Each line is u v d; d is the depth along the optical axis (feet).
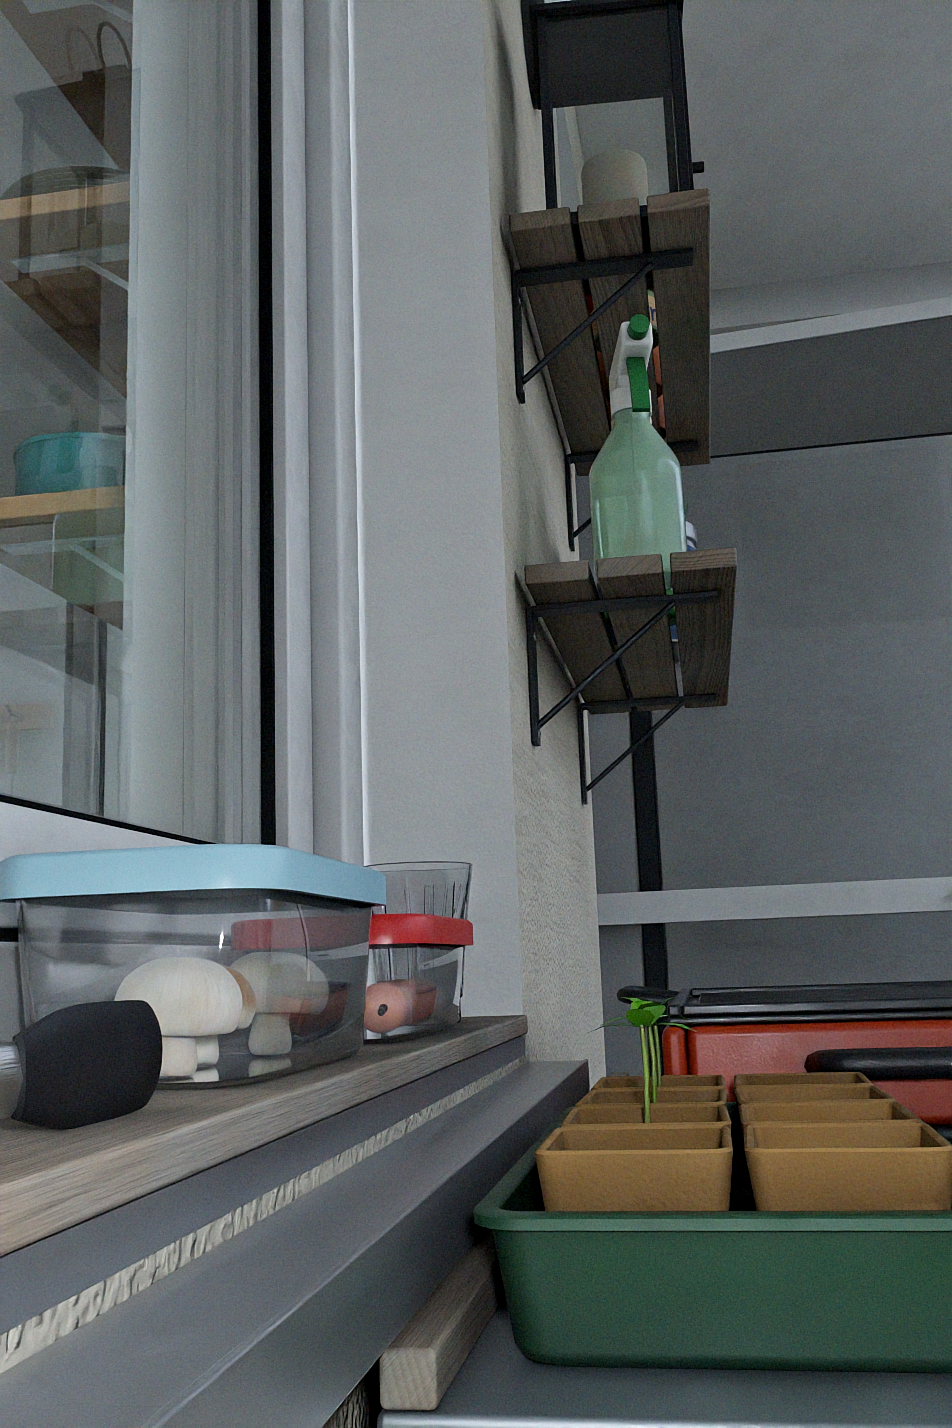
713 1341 1.196
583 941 4.459
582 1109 1.662
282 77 3.077
